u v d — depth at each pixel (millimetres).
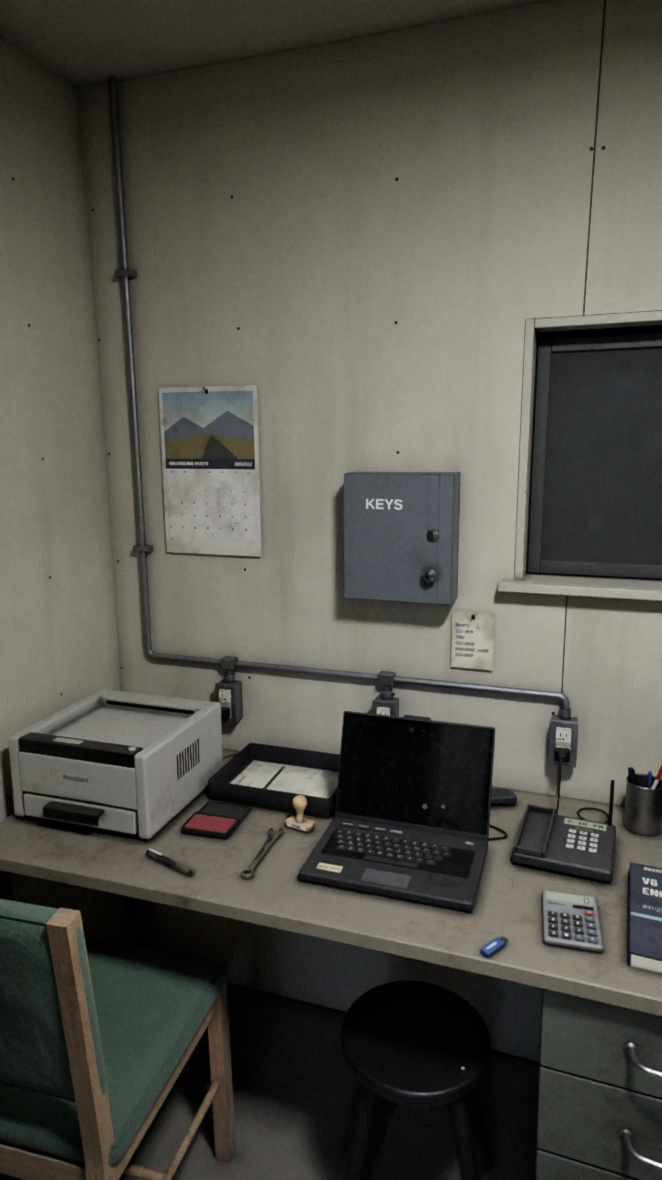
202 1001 1590
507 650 1838
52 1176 1311
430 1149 1794
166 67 1822
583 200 1606
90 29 1657
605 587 1704
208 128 1835
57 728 1853
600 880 1503
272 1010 2211
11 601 1798
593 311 1638
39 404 1849
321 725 2043
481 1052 1489
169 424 2010
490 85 1623
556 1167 1345
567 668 1800
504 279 1683
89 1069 1204
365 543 1812
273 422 1923
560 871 1530
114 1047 1465
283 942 2217
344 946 2151
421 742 1689
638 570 1783
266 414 1925
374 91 1699
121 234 1934
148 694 2208
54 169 1860
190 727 1798
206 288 1913
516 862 1561
